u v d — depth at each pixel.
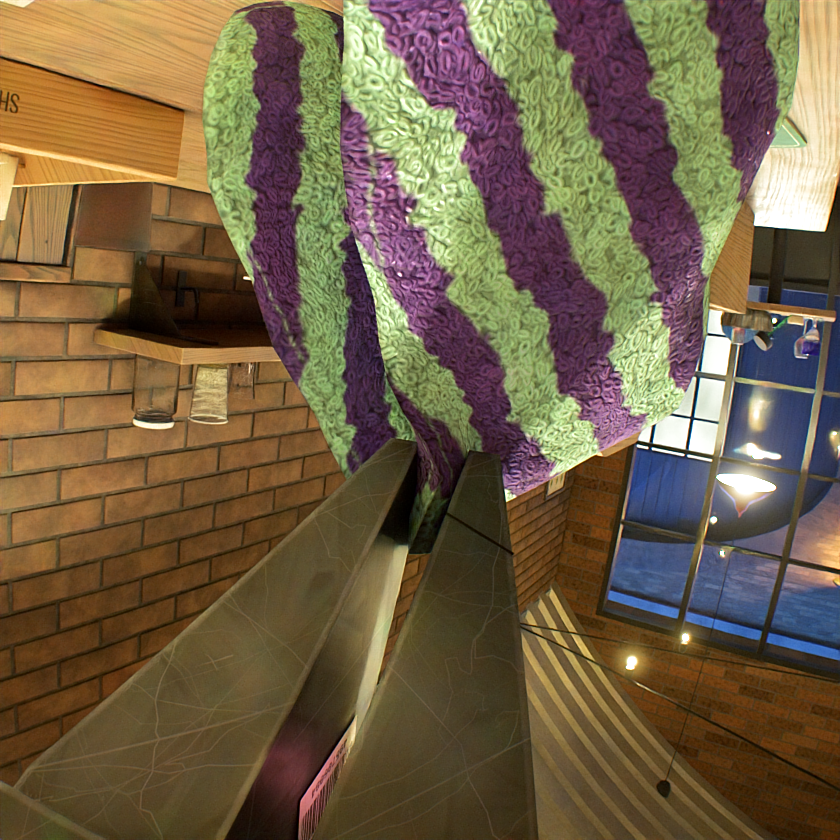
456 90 0.081
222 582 1.767
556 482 3.868
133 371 1.464
